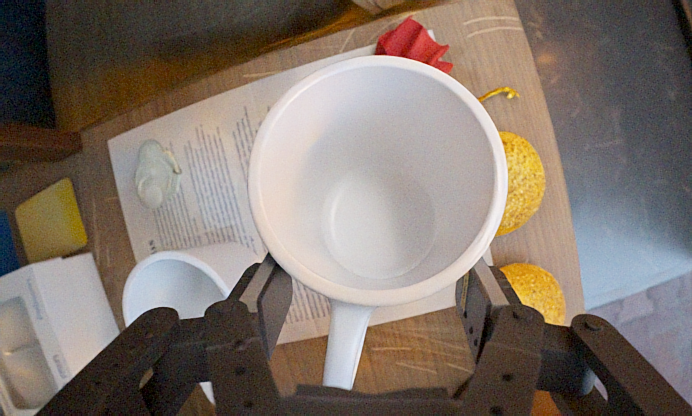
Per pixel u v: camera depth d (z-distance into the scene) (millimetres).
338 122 153
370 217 199
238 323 90
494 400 58
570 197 1091
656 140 1038
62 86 389
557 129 1077
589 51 1040
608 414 65
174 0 365
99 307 303
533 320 87
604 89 1046
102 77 381
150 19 369
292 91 124
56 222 299
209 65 367
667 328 1091
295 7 353
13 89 542
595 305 1109
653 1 990
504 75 264
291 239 130
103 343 293
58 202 297
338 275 140
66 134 284
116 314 316
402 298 105
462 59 266
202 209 296
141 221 303
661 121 1030
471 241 110
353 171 201
